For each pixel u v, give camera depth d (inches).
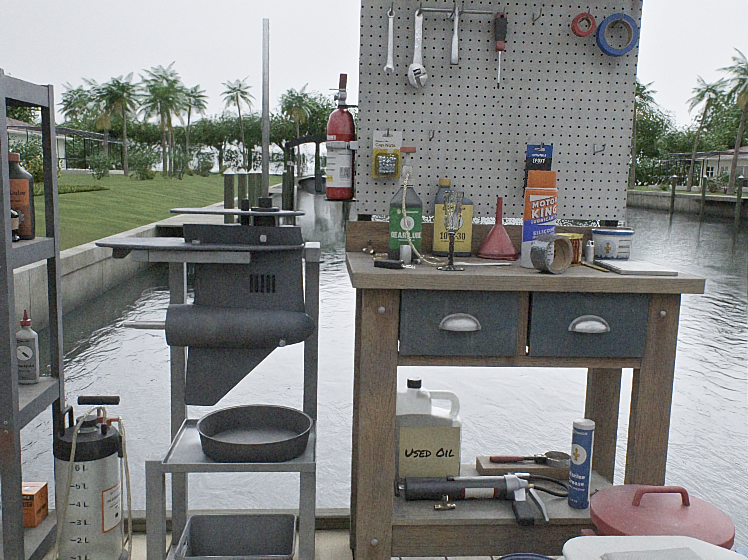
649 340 70.98
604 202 83.87
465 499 76.53
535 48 80.71
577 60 81.25
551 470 81.82
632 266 72.77
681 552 53.51
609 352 70.20
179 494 81.40
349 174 81.70
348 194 81.99
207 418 75.85
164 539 70.46
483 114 81.36
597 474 84.09
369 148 80.97
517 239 83.88
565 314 69.31
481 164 82.17
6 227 67.12
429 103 80.73
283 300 72.24
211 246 68.05
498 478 76.44
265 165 70.65
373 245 82.73
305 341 79.89
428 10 77.32
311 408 81.07
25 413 72.48
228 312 71.38
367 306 68.40
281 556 73.12
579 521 73.27
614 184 83.65
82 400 80.56
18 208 75.93
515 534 73.22
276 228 70.68
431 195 82.26
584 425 73.84
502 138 81.91
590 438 74.14
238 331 70.99
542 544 73.59
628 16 79.18
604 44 79.24
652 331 70.87
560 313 69.25
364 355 69.08
